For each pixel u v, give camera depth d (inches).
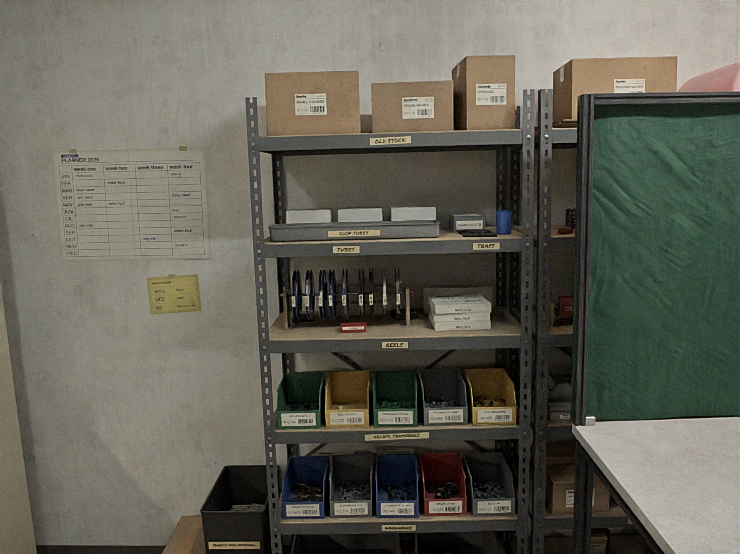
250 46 91.15
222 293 97.03
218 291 96.99
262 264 77.47
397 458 91.86
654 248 67.47
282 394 86.03
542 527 82.48
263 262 77.43
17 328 98.45
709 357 69.60
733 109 65.18
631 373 69.55
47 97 92.71
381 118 76.60
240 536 86.85
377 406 88.52
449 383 89.96
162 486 102.31
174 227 95.39
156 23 90.81
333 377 90.05
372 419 84.17
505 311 91.86
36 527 103.92
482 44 90.61
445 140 74.85
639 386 69.66
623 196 66.63
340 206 94.63
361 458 92.22
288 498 88.60
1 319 92.18
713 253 67.71
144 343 98.50
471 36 90.45
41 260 96.65
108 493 102.68
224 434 100.69
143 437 101.00
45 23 91.01
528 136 74.40
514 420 80.89
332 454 97.41
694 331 69.30
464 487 84.42
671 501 52.52
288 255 77.33
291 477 91.90
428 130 76.44
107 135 93.47
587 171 64.98
